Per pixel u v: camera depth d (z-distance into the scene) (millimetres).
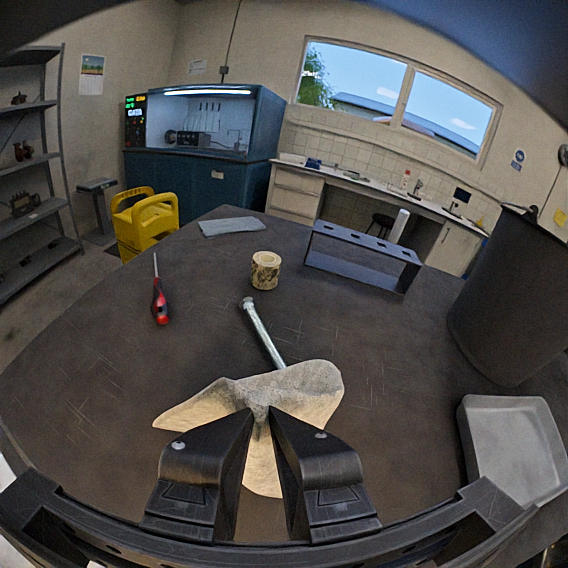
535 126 1281
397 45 1363
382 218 1958
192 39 1597
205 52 1709
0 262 827
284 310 347
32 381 130
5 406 86
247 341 283
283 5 1282
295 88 1913
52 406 126
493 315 280
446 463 175
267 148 1954
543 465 138
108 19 711
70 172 1350
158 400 187
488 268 303
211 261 411
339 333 330
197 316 296
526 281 222
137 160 1840
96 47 842
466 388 272
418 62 1433
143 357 221
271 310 341
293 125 2127
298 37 1519
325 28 1409
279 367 248
